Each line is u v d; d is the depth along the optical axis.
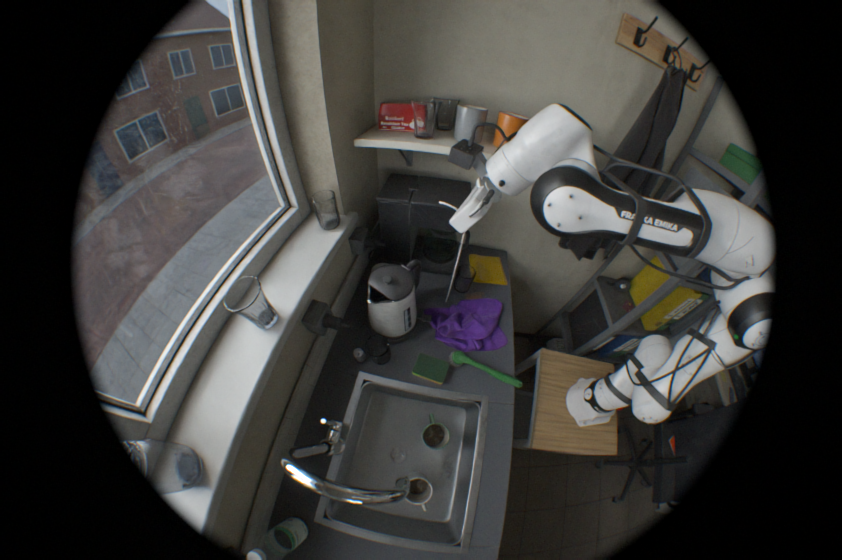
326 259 0.512
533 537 0.626
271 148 0.431
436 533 0.321
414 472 0.495
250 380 0.295
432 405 0.656
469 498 0.359
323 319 0.503
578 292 1.082
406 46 0.467
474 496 0.362
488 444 0.459
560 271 1.022
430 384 0.574
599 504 0.689
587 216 0.217
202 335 0.297
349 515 0.338
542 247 0.937
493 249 0.976
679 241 0.164
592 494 0.752
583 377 0.657
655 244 0.185
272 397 0.371
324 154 0.485
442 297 0.784
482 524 0.308
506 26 0.377
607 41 0.315
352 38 0.370
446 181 0.719
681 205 0.158
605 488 0.758
